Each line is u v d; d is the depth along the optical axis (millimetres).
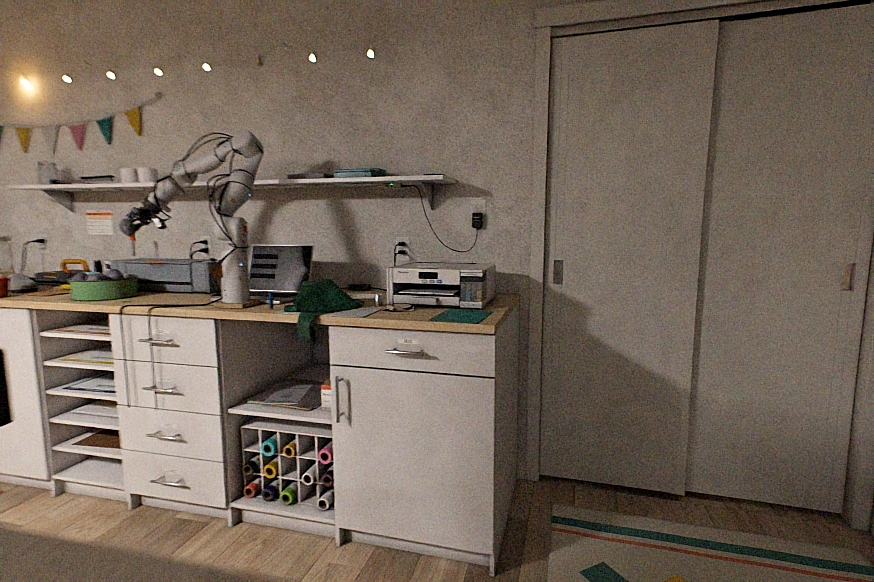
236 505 2000
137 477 2098
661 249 2096
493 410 1631
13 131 2940
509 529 1993
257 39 2445
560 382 2290
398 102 2296
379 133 2341
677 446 2189
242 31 2461
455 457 1691
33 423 2217
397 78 2282
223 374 1935
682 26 1968
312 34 2365
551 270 2231
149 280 2360
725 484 2193
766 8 1882
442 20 2193
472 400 1646
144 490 2097
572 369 2266
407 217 2361
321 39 2356
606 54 2053
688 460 2221
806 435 2081
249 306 1932
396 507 1781
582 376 2258
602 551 1858
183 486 2037
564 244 2200
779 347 2063
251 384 2104
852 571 1772
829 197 1947
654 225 2091
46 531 2025
